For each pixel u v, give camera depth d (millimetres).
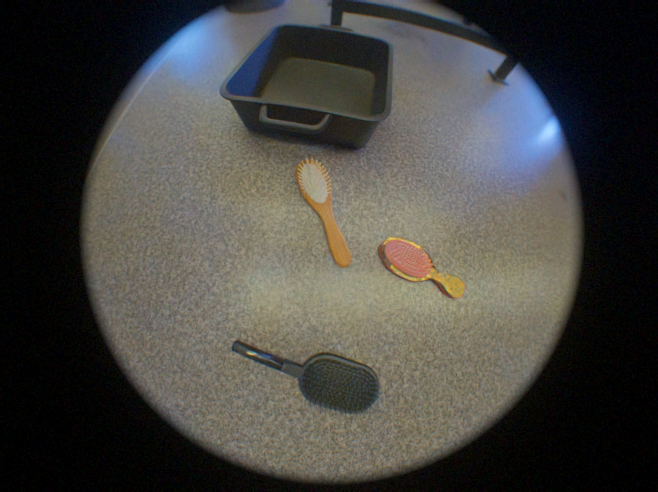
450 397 266
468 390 270
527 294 335
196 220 328
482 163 437
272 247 325
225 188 353
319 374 252
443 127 463
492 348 296
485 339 301
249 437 226
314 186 349
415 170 404
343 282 317
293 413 246
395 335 296
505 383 275
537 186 439
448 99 513
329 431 240
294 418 243
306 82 467
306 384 248
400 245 331
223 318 282
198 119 407
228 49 520
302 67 491
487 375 280
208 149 380
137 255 296
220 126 403
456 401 264
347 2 445
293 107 306
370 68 497
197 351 261
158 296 279
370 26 650
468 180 412
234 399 244
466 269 342
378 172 393
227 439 221
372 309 306
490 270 345
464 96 532
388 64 377
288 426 238
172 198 337
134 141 376
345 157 398
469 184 409
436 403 262
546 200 427
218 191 350
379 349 287
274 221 340
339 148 405
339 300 307
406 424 249
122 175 344
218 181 357
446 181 404
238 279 303
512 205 404
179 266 299
